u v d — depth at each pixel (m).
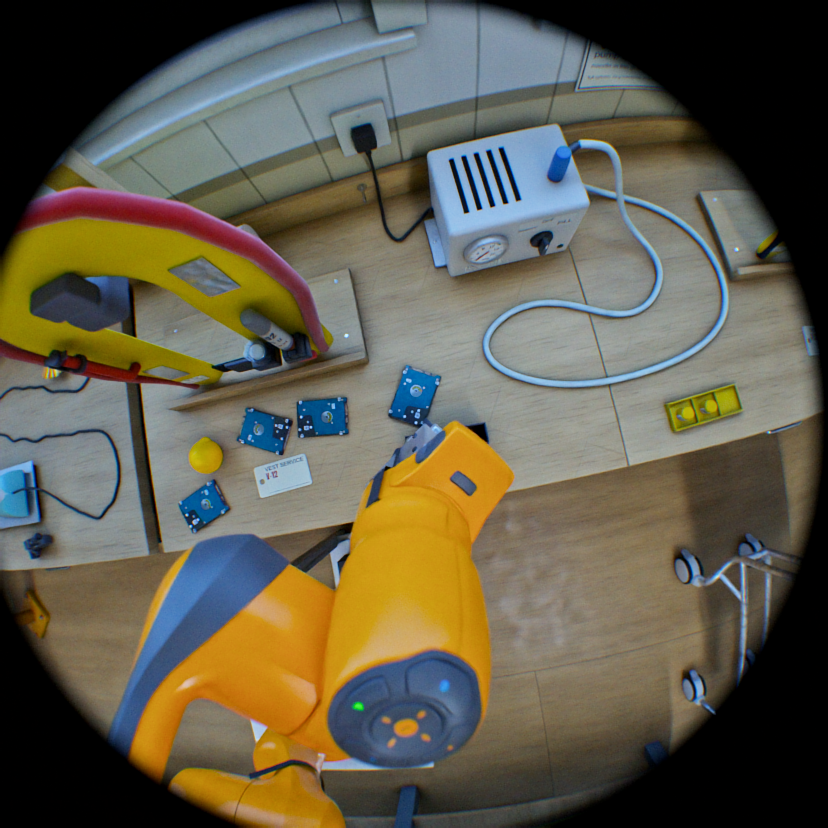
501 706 1.428
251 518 0.711
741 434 0.592
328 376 0.709
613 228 0.650
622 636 1.381
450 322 0.682
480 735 1.430
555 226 0.560
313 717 0.194
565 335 0.650
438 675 0.146
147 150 0.491
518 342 0.662
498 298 0.672
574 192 0.517
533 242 0.586
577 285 0.653
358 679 0.145
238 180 0.607
